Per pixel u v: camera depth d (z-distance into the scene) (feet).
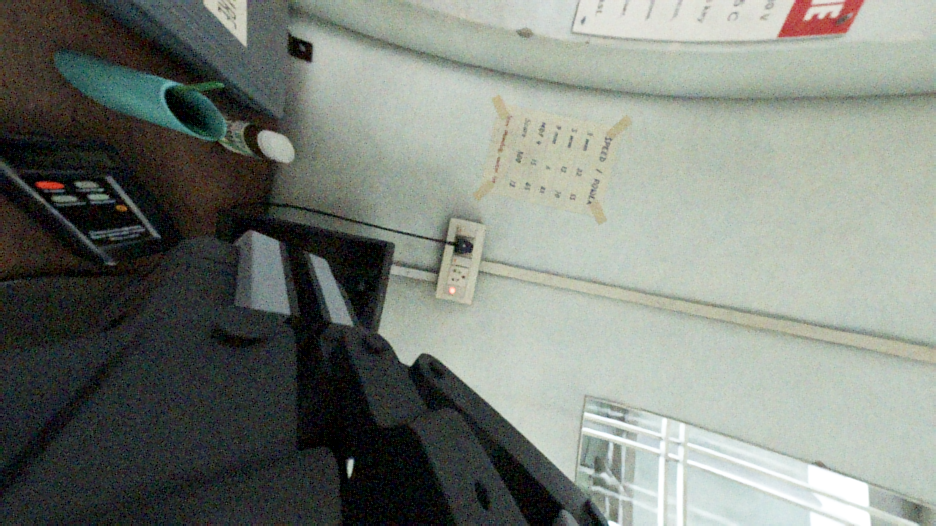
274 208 1.660
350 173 1.666
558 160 1.681
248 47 1.215
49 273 1.000
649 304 1.656
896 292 1.701
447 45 1.579
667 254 1.690
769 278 1.696
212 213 1.343
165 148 1.162
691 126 1.693
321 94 1.666
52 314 1.000
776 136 1.698
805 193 1.699
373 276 1.109
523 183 1.677
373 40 1.671
